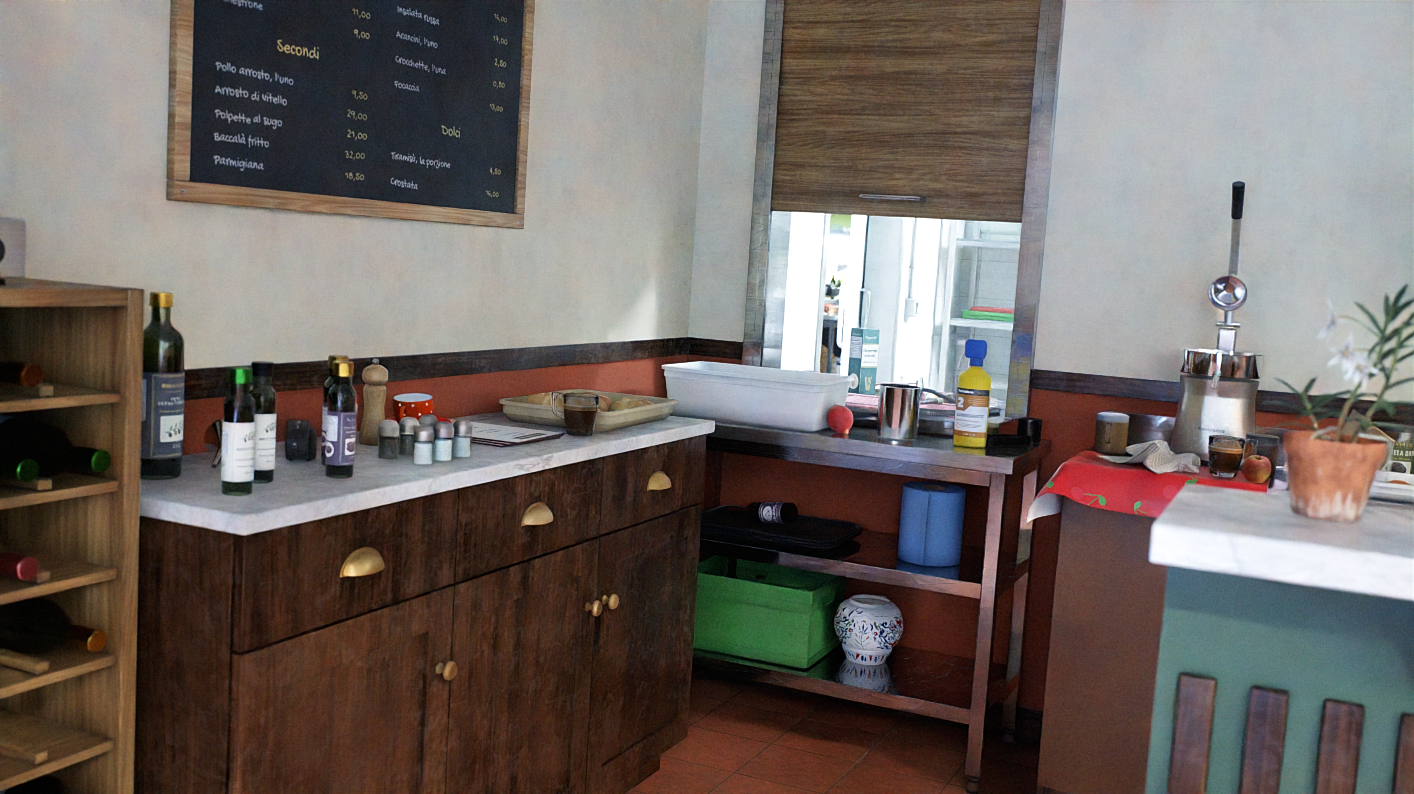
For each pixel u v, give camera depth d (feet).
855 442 11.511
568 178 11.500
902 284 20.666
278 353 8.536
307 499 6.827
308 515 6.749
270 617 6.642
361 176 9.023
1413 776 4.665
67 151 6.984
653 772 11.339
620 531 9.929
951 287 22.200
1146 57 11.879
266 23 8.104
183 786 6.689
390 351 9.553
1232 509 4.737
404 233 9.562
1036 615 12.612
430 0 9.500
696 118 13.620
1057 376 12.341
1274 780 4.857
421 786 7.966
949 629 12.976
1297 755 4.862
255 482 7.191
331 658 7.095
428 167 9.670
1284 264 11.517
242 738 6.549
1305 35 11.334
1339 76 11.246
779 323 13.917
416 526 7.653
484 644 8.466
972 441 11.490
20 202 6.766
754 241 13.409
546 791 9.369
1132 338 12.085
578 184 11.659
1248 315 11.664
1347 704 4.743
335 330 9.003
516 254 10.891
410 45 9.350
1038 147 12.179
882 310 20.481
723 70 13.590
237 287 8.161
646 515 10.290
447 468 8.015
